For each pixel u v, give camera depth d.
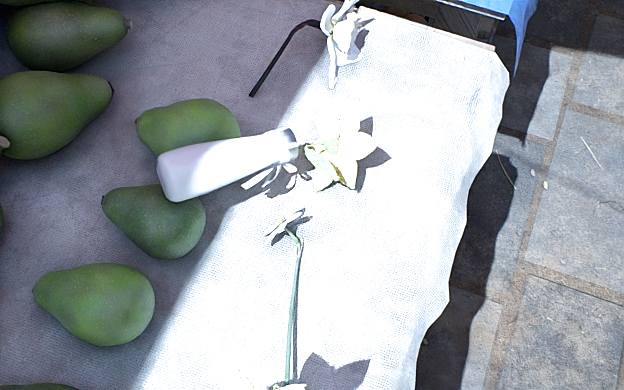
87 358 0.832
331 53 1.005
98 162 0.945
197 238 0.862
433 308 0.905
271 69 1.004
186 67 1.020
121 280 0.794
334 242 0.909
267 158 0.854
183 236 0.841
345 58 1.036
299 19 1.067
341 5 1.081
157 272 0.882
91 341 0.797
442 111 1.005
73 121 0.911
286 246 0.904
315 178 0.938
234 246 0.901
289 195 0.936
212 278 0.881
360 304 0.874
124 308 0.784
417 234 0.919
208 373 0.829
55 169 0.938
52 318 0.851
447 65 1.041
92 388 0.817
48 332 0.844
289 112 0.994
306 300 0.874
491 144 1.017
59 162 0.943
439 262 0.920
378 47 1.049
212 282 0.878
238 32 1.053
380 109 1.001
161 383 0.822
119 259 0.887
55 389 0.757
